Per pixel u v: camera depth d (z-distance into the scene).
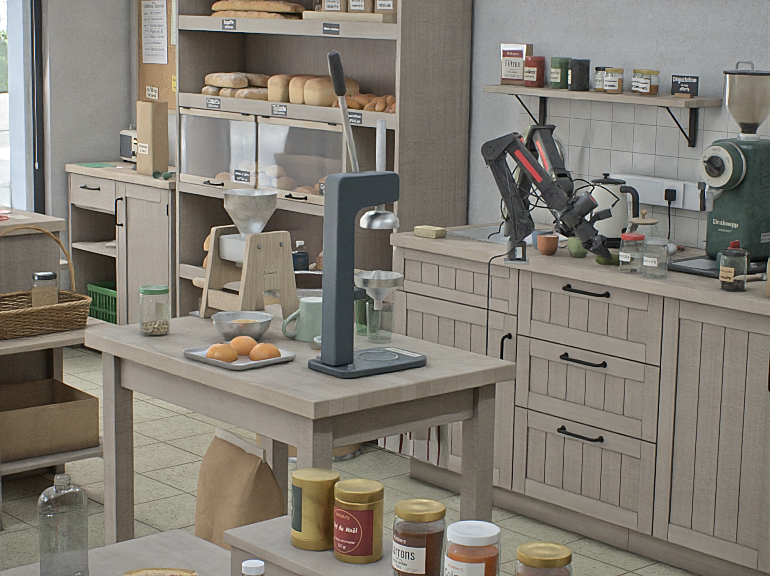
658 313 4.918
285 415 3.523
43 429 5.413
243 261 4.095
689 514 4.916
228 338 3.925
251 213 4.111
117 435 4.030
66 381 7.305
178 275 7.225
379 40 6.601
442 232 5.671
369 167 6.373
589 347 5.141
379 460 6.163
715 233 5.150
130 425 4.052
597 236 5.079
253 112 6.696
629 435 5.055
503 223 6.061
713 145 5.043
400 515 2.305
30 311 5.333
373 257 6.454
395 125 6.056
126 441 4.051
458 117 6.238
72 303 5.447
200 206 7.245
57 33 7.739
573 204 5.075
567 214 5.076
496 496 5.626
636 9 5.636
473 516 3.808
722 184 5.029
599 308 5.101
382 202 3.626
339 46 6.790
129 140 7.852
